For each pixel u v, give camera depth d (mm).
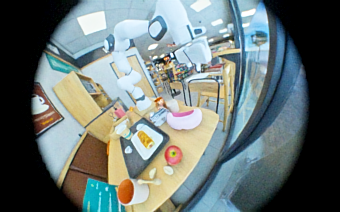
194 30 153
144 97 651
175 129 341
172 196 413
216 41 5659
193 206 258
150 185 155
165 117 417
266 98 86
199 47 173
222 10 1021
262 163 178
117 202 80
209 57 192
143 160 243
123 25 188
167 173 170
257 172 167
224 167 483
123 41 306
